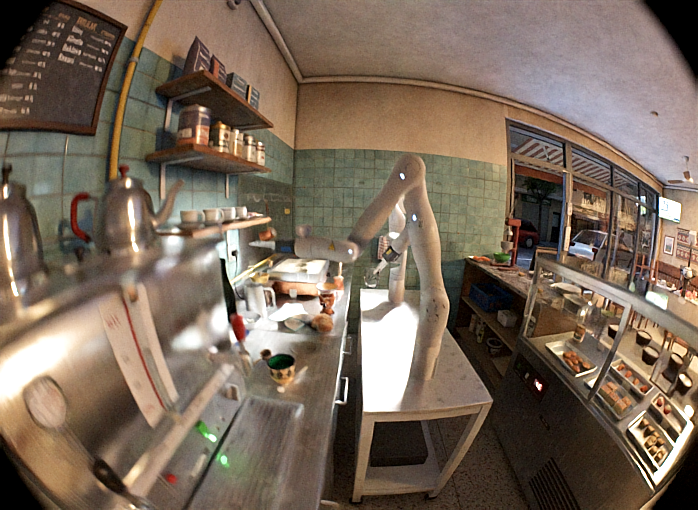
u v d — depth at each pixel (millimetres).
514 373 1133
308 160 2332
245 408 522
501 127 2103
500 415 1154
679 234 1379
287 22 1152
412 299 1532
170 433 256
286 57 1596
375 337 1072
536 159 2193
